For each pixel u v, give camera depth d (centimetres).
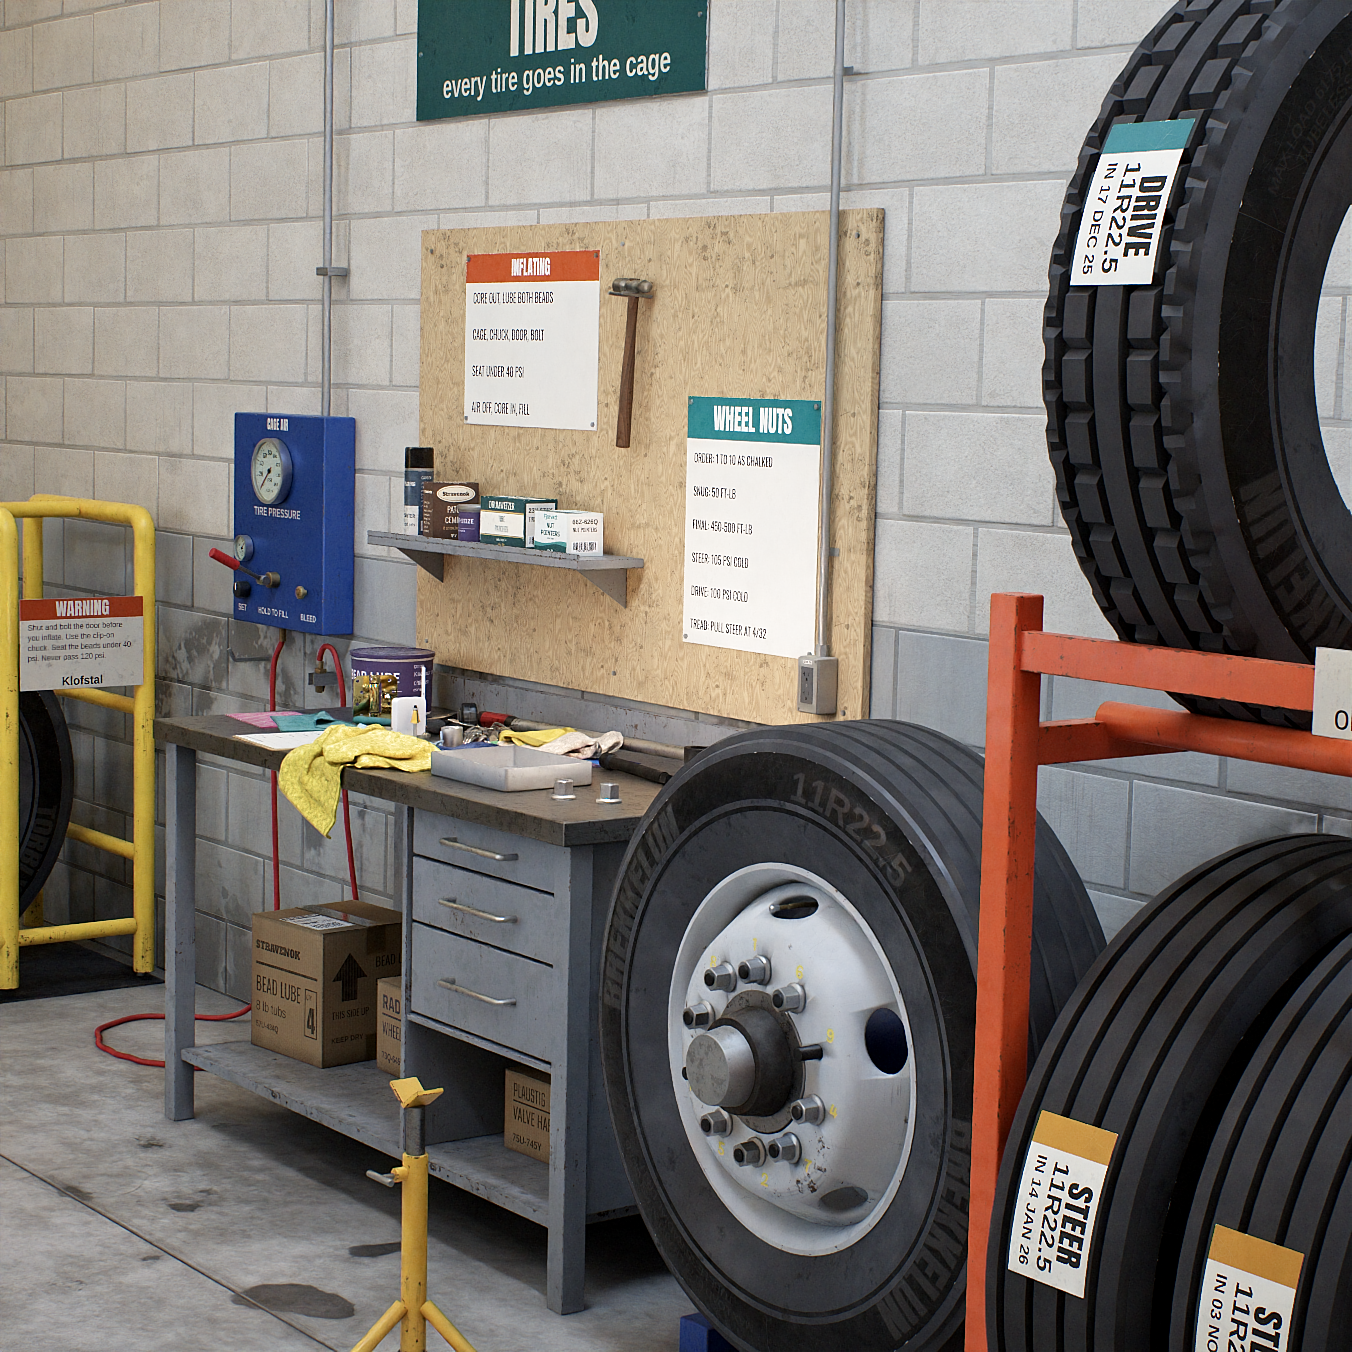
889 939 407.1
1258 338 318.7
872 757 412.5
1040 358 485.3
